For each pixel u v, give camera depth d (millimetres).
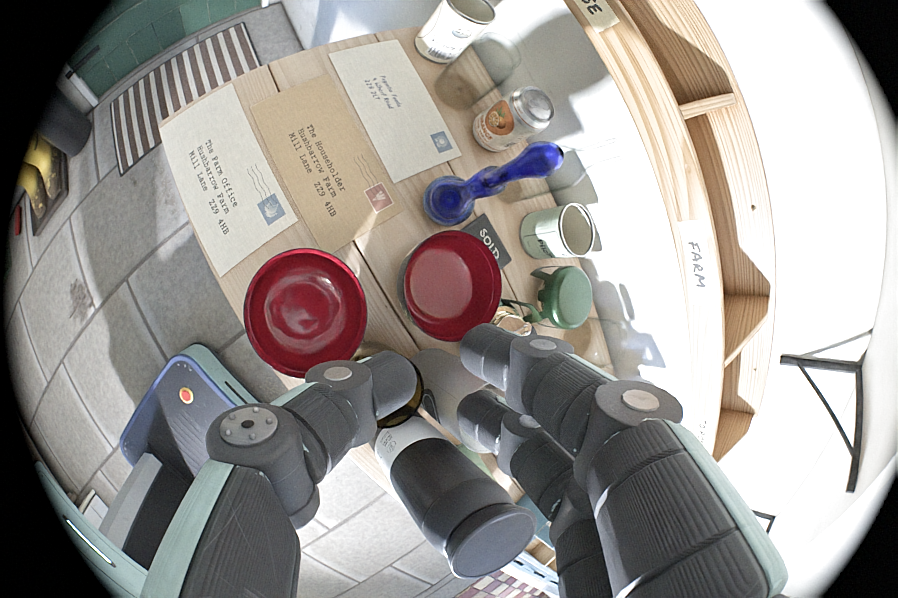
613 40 149
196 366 577
